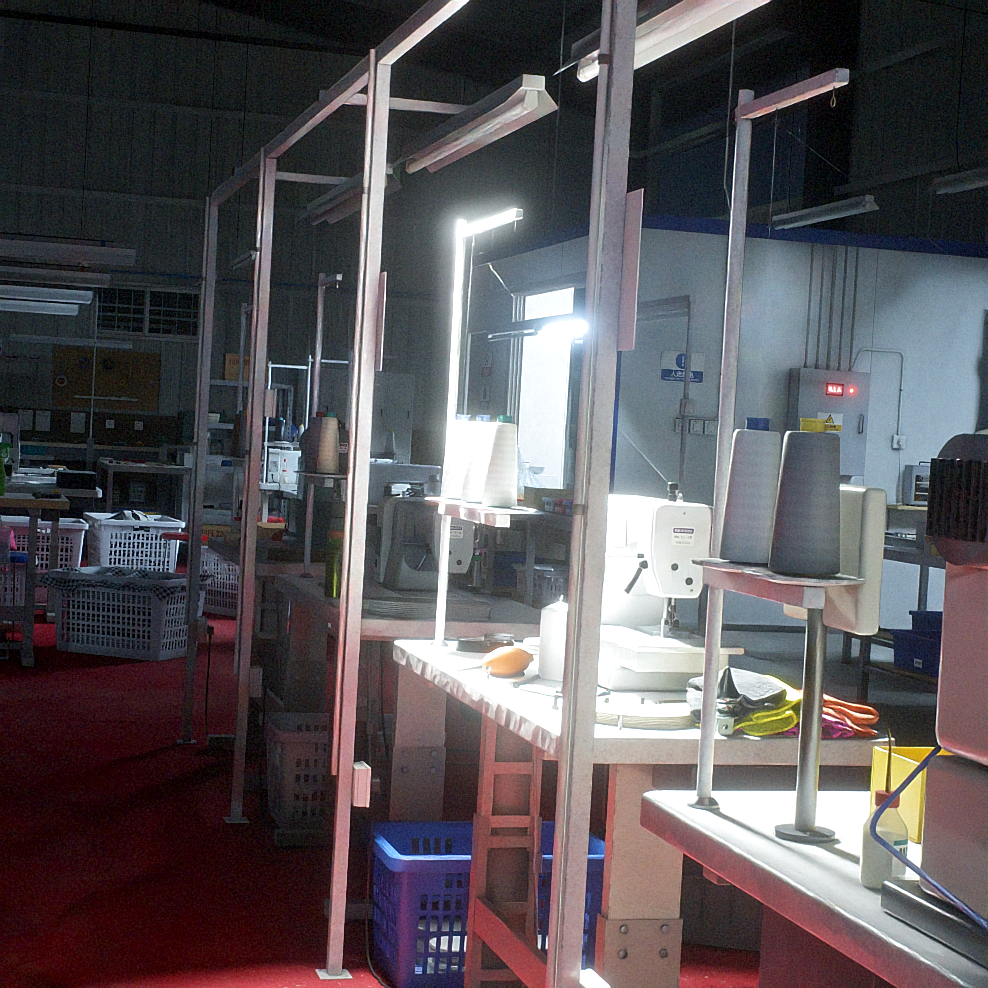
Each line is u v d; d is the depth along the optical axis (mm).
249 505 5627
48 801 5795
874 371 12642
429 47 20942
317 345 5363
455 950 4074
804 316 12489
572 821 2555
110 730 7157
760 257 12387
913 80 15477
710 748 2286
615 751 2795
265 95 20534
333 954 4118
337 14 20654
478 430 3577
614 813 3036
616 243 2533
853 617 2053
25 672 8596
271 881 4944
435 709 4605
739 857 2045
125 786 6097
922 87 15293
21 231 19925
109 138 20106
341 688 4105
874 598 2047
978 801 1669
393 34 3942
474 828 3827
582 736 2553
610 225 2529
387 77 4058
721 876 2094
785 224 11291
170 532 12059
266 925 4509
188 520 15485
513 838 3818
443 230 21128
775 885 1952
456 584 5402
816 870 1977
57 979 3987
